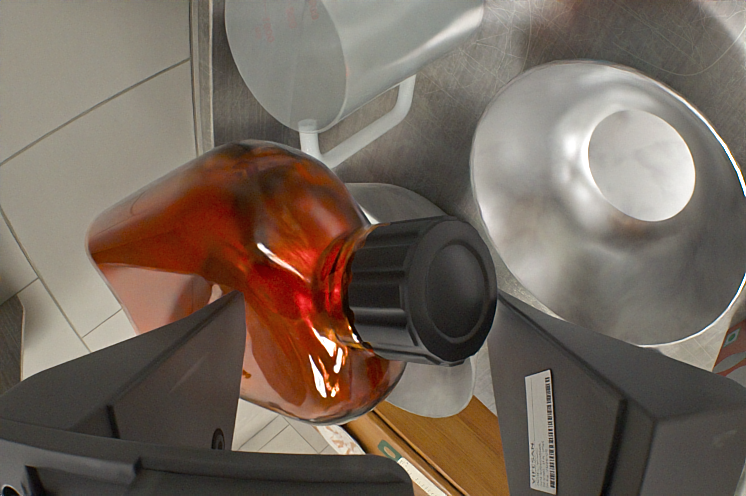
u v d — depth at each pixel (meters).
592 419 0.070
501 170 0.312
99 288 0.529
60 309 0.494
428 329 0.103
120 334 0.628
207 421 0.099
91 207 0.439
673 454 0.055
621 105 0.272
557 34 0.285
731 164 0.187
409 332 0.101
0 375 0.375
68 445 0.050
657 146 0.271
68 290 0.486
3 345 0.390
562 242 0.328
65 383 0.067
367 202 0.369
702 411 0.055
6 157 0.322
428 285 0.104
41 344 0.502
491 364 0.125
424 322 0.102
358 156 0.499
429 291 0.104
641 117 0.269
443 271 0.106
